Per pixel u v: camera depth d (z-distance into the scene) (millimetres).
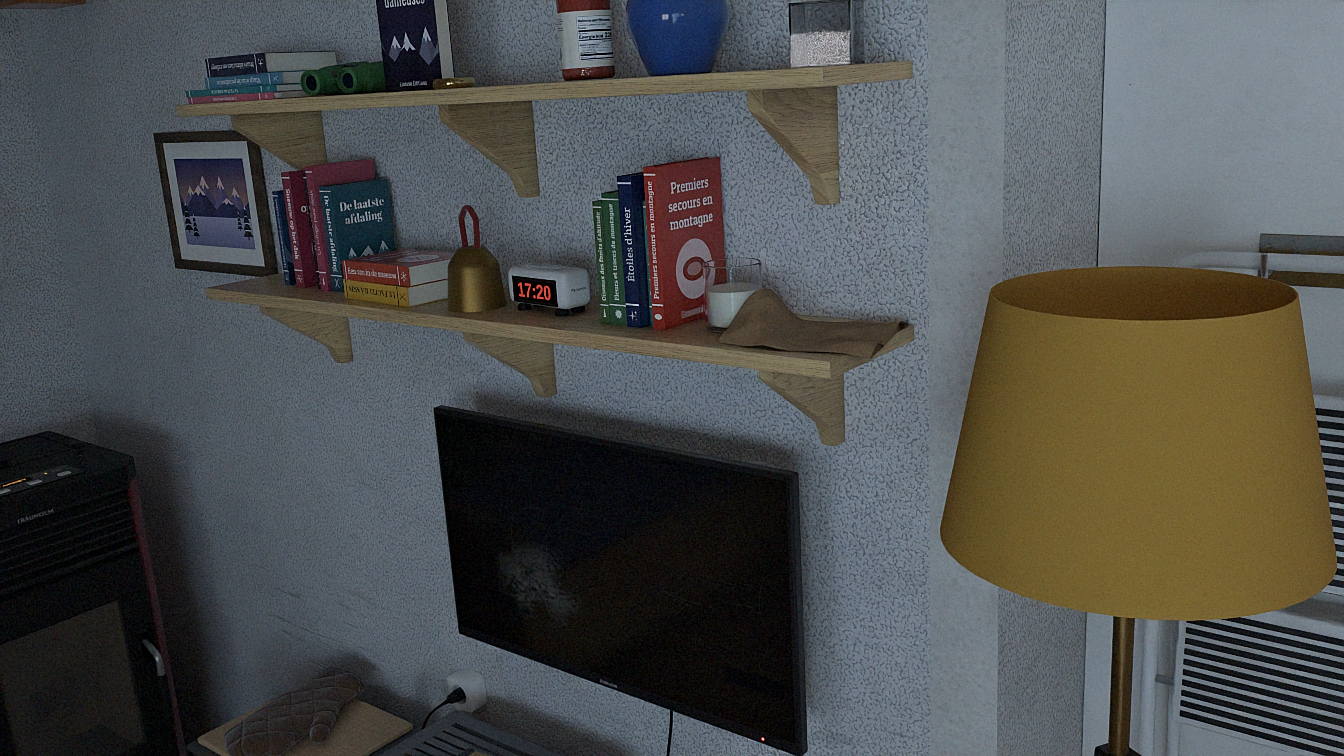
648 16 1486
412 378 2250
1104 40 1660
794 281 1656
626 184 1590
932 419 1570
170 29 2487
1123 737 1258
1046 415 1072
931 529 1611
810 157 1508
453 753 2079
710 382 1794
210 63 2101
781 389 1519
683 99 1702
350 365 2366
